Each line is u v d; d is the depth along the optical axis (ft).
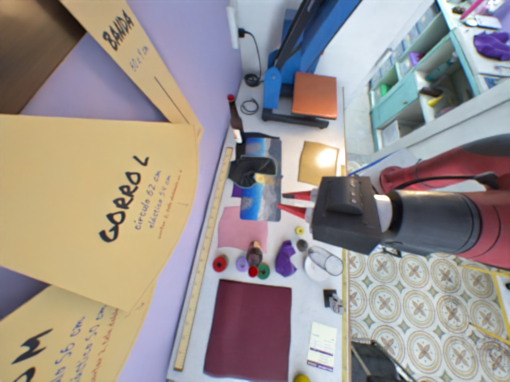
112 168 0.460
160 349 1.203
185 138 0.847
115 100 0.583
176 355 1.325
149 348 1.050
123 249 0.544
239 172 1.850
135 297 0.636
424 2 1.444
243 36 1.733
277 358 1.319
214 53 1.372
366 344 2.561
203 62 1.205
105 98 0.546
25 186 0.288
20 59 0.323
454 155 1.185
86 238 0.414
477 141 1.051
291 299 1.463
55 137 0.321
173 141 0.743
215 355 1.301
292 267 1.489
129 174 0.524
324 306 1.456
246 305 1.443
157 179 0.672
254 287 1.495
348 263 1.577
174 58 0.870
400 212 0.456
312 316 1.430
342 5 0.832
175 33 0.842
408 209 0.434
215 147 1.815
